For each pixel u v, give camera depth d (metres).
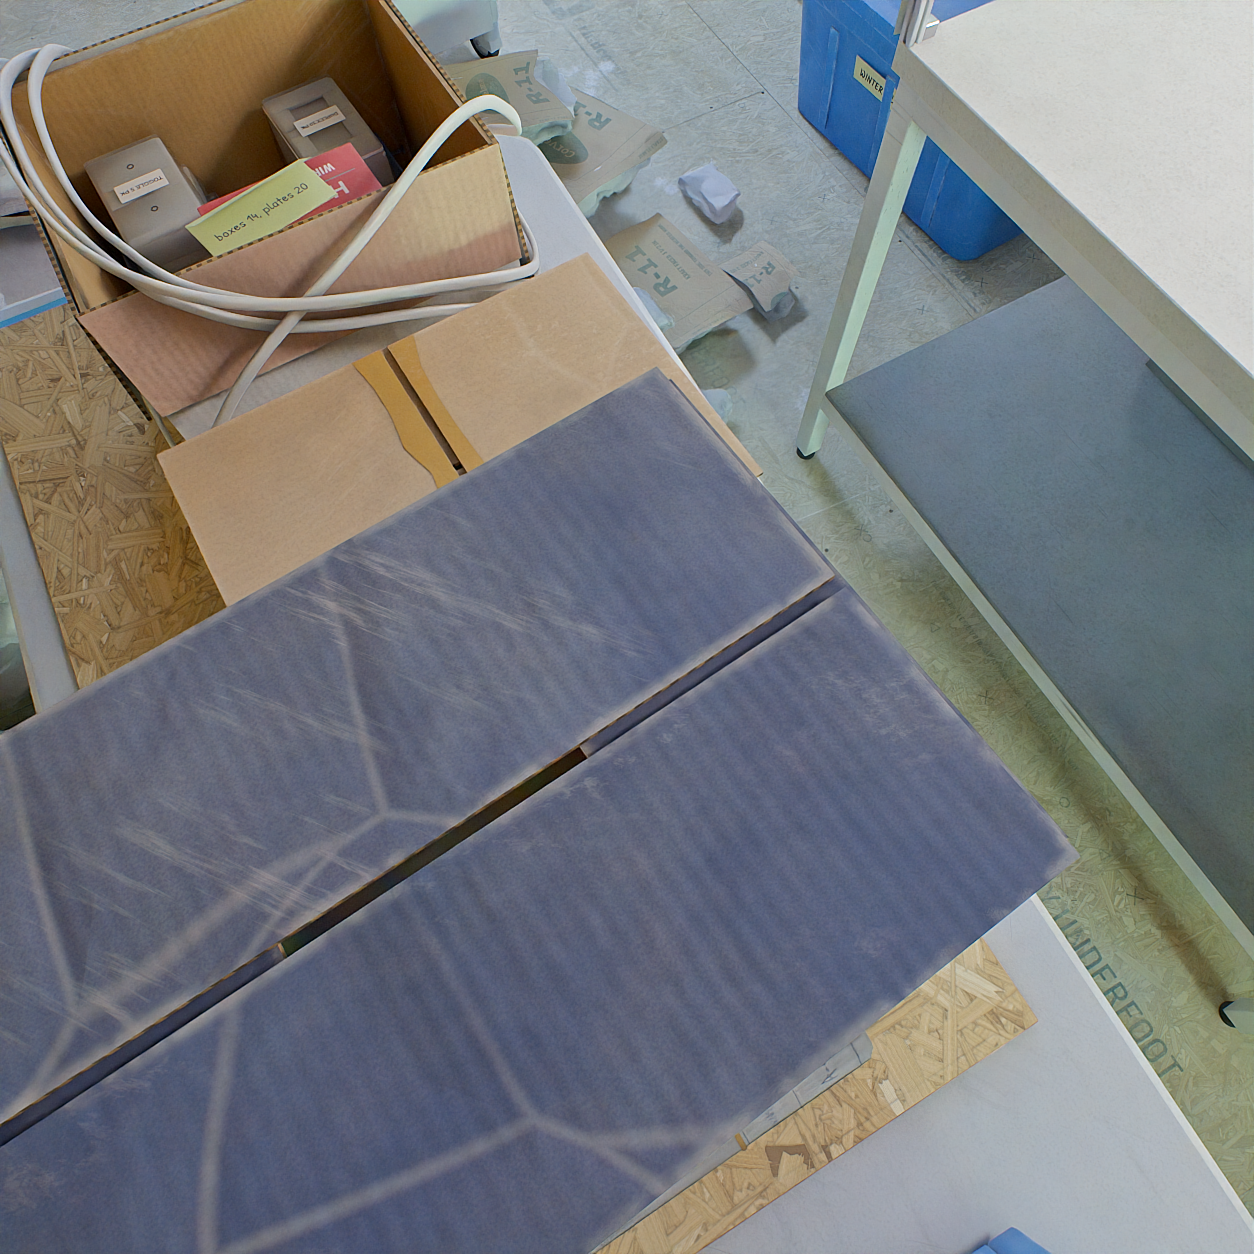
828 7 1.814
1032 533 1.391
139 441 0.867
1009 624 1.333
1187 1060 1.296
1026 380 1.510
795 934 0.258
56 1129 0.241
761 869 0.266
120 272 0.547
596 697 0.288
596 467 0.324
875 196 1.145
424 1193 0.234
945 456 1.452
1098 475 1.432
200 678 0.293
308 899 0.264
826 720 0.284
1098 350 1.533
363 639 0.298
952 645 1.565
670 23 2.266
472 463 0.578
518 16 2.288
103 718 0.288
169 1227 0.232
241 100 0.748
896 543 1.649
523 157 1.033
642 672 0.291
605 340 0.618
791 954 0.256
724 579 0.305
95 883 0.267
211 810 0.276
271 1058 0.247
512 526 0.315
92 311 0.560
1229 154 0.889
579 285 0.638
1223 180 0.875
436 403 0.597
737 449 0.579
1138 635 1.319
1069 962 0.672
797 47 2.220
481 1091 0.243
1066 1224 0.605
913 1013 0.650
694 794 0.275
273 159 0.806
